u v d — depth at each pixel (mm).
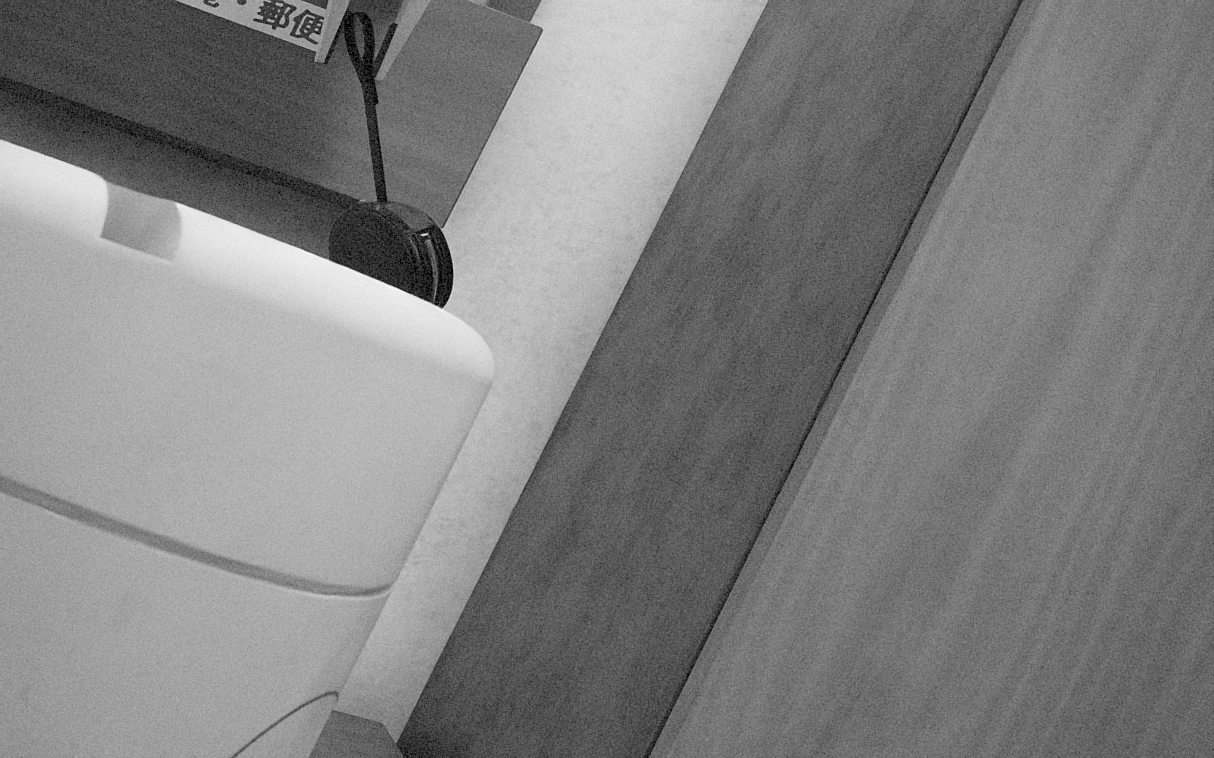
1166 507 769
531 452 1120
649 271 1086
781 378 800
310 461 190
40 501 170
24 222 163
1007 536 752
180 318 173
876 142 830
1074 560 760
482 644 1038
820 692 737
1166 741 777
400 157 1010
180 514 179
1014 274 744
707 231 1014
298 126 995
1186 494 771
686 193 1093
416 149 1012
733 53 1131
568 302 1118
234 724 197
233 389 179
